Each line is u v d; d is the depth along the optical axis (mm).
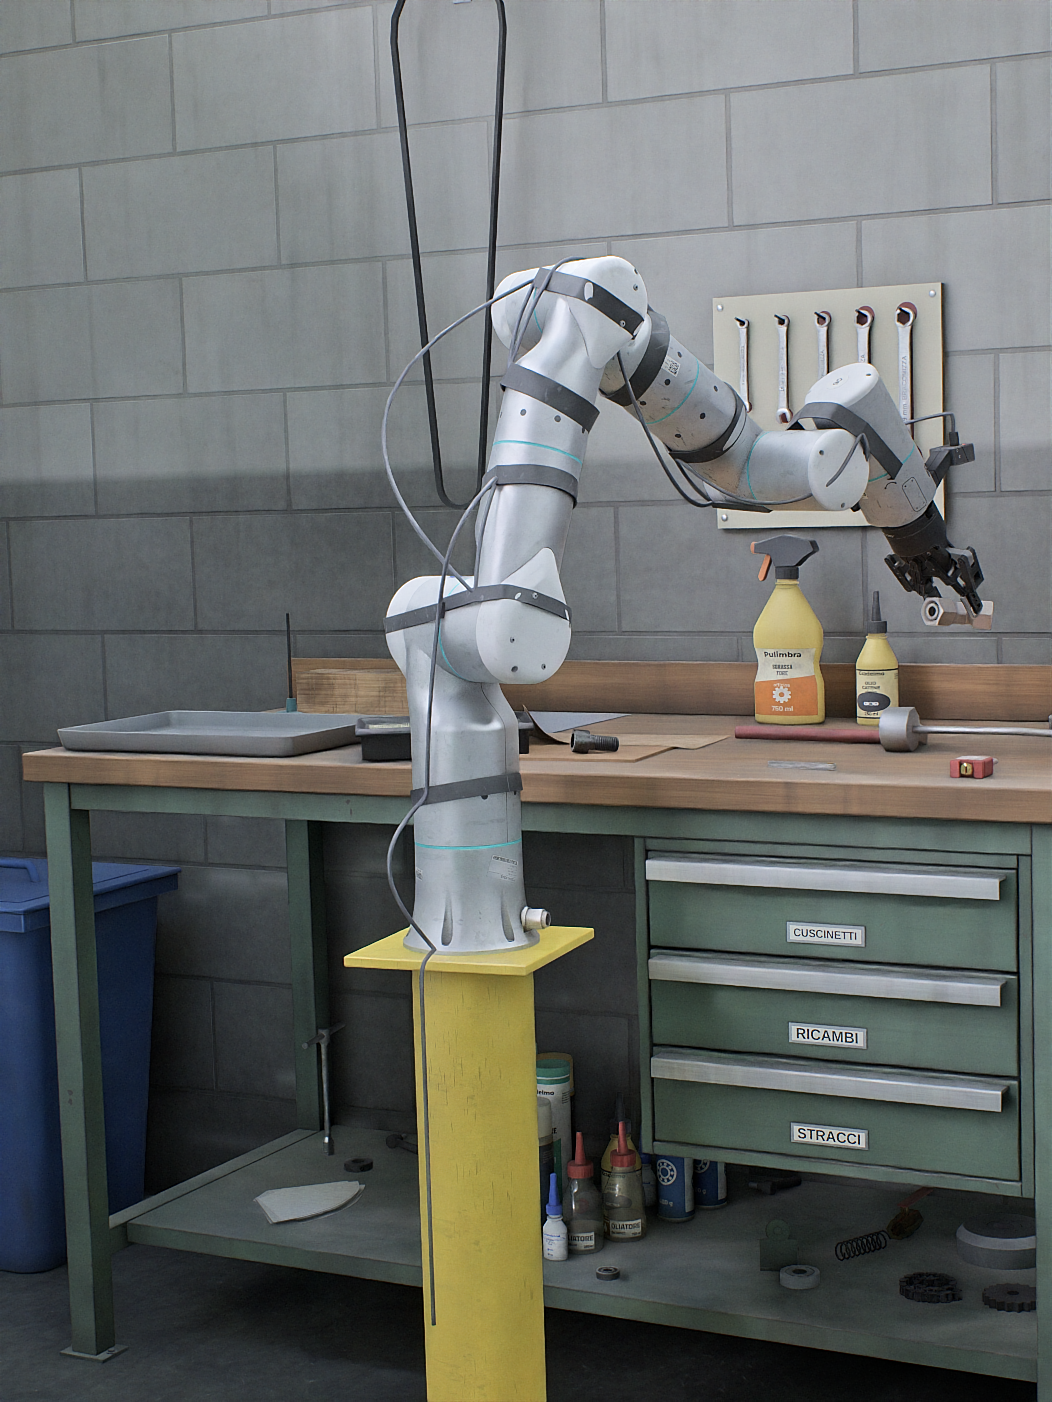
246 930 4014
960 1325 2917
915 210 3339
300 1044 3891
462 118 3664
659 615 3591
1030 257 3269
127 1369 3342
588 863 3691
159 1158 4153
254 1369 3328
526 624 2594
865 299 3371
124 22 3946
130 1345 3436
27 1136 3719
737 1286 3082
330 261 3803
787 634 3352
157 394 3990
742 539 3514
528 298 2699
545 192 3610
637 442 3579
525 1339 2728
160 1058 4129
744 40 3434
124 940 3873
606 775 2875
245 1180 3624
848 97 3369
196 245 3922
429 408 3671
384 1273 3230
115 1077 3883
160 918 4099
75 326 4057
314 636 3890
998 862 2683
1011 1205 3420
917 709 3383
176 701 4036
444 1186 2702
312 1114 3893
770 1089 2847
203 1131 4101
